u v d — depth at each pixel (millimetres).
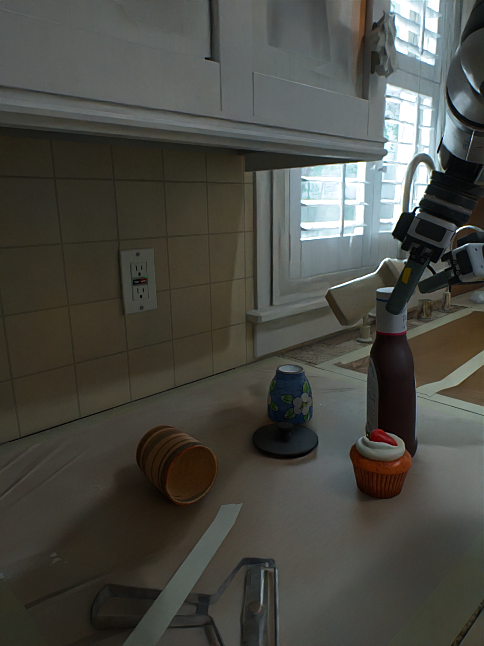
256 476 633
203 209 930
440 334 1348
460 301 1734
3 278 697
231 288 1015
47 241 732
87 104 420
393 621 410
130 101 444
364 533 520
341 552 492
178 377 954
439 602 428
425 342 1276
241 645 390
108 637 399
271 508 566
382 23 666
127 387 875
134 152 809
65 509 570
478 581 450
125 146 796
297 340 1189
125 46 438
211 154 922
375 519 543
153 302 877
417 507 563
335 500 579
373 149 728
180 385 961
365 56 702
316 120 636
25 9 386
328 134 653
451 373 1062
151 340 895
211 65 506
